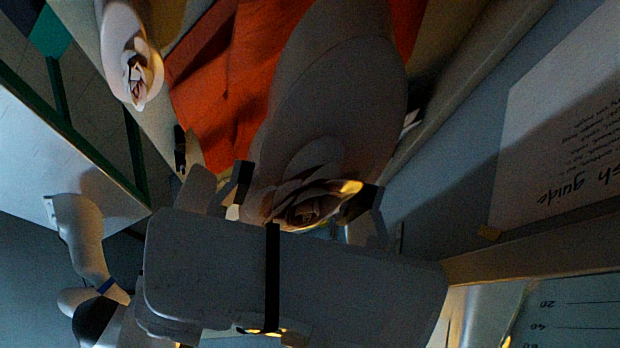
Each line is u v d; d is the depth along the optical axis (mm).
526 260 74
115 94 278
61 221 522
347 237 125
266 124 125
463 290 158
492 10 268
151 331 126
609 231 55
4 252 1205
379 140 94
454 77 326
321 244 103
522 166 266
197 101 316
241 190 115
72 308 530
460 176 354
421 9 242
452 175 369
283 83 95
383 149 98
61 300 519
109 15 207
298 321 95
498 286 143
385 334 105
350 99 82
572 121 221
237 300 111
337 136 94
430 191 421
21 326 1270
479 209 325
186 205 200
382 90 79
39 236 1391
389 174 524
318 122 90
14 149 369
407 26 253
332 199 108
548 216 243
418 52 321
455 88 325
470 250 342
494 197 301
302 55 86
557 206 235
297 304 109
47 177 444
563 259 64
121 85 266
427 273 100
